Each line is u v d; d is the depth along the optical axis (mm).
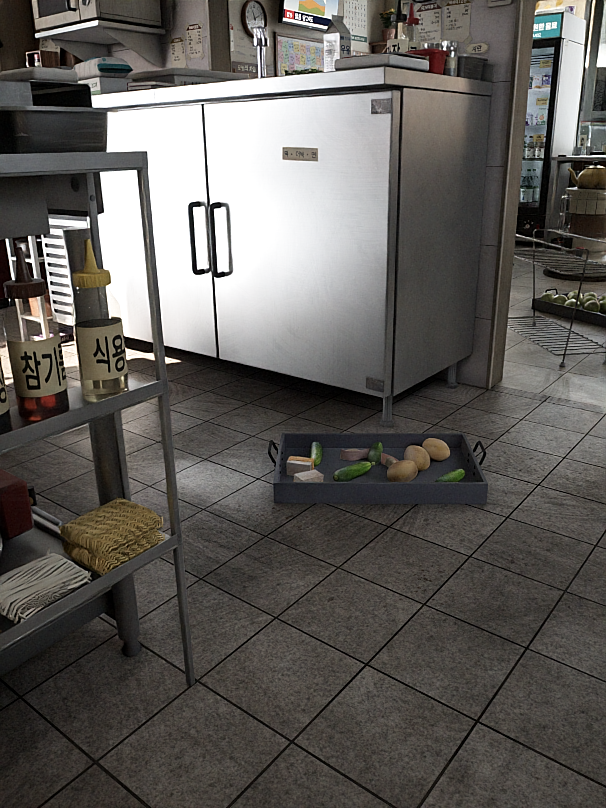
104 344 849
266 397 2353
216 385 2481
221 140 2061
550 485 1714
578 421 2104
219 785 921
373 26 6358
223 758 962
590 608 1258
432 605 1276
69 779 932
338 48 2281
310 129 1851
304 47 5657
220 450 1948
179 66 2864
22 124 712
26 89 802
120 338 866
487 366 2370
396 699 1060
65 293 2854
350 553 1445
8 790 917
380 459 1807
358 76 1670
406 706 1046
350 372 2008
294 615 1256
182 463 1871
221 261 2209
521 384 2435
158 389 905
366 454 1850
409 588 1327
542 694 1063
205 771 942
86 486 1752
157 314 877
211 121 2064
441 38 2146
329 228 1907
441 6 2115
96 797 905
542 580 1342
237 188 2076
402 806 886
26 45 3846
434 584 1337
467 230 2156
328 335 2020
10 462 1895
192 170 2173
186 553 1455
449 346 2228
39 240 2972
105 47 3092
